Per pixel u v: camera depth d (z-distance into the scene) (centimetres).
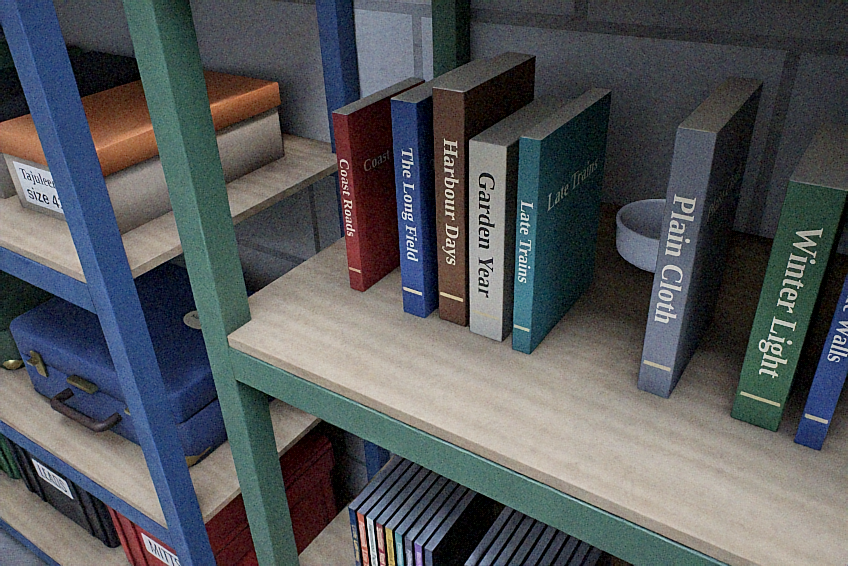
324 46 97.9
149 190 87.3
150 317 117.7
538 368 61.1
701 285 55.8
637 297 70.0
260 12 106.8
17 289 127.0
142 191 86.5
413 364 62.2
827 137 50.6
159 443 88.4
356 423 61.1
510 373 60.7
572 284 67.3
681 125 46.9
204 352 108.9
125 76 105.9
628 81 80.7
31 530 149.1
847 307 46.0
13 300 125.3
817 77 70.0
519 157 54.1
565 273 64.8
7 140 86.9
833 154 48.0
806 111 71.9
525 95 64.1
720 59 74.3
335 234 120.0
